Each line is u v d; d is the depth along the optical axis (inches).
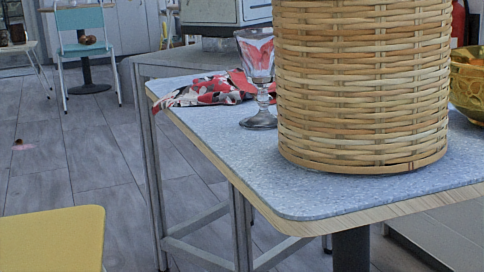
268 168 25.79
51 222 47.86
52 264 40.78
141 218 90.80
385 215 21.89
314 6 22.48
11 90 206.23
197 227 76.34
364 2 21.64
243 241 60.42
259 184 23.98
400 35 22.09
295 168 25.56
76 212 49.55
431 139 24.17
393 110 22.98
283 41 24.38
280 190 23.19
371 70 22.38
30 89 205.63
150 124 67.56
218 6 61.08
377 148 23.32
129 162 118.25
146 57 63.93
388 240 78.28
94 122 152.73
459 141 27.66
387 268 71.27
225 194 98.08
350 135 23.43
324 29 22.56
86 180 109.50
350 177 24.06
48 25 238.03
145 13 250.94
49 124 153.91
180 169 111.97
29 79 226.75
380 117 22.93
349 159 23.77
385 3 21.61
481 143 27.16
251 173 25.32
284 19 23.97
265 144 29.27
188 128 33.87
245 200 59.65
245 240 60.66
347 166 23.78
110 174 111.89
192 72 58.66
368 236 40.50
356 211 21.38
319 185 23.43
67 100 182.70
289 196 22.53
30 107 176.27
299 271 71.99
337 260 41.07
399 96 22.81
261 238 81.38
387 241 78.03
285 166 25.90
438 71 23.48
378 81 22.49
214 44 63.39
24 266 40.78
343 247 40.32
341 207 21.20
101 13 160.87
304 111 24.20
